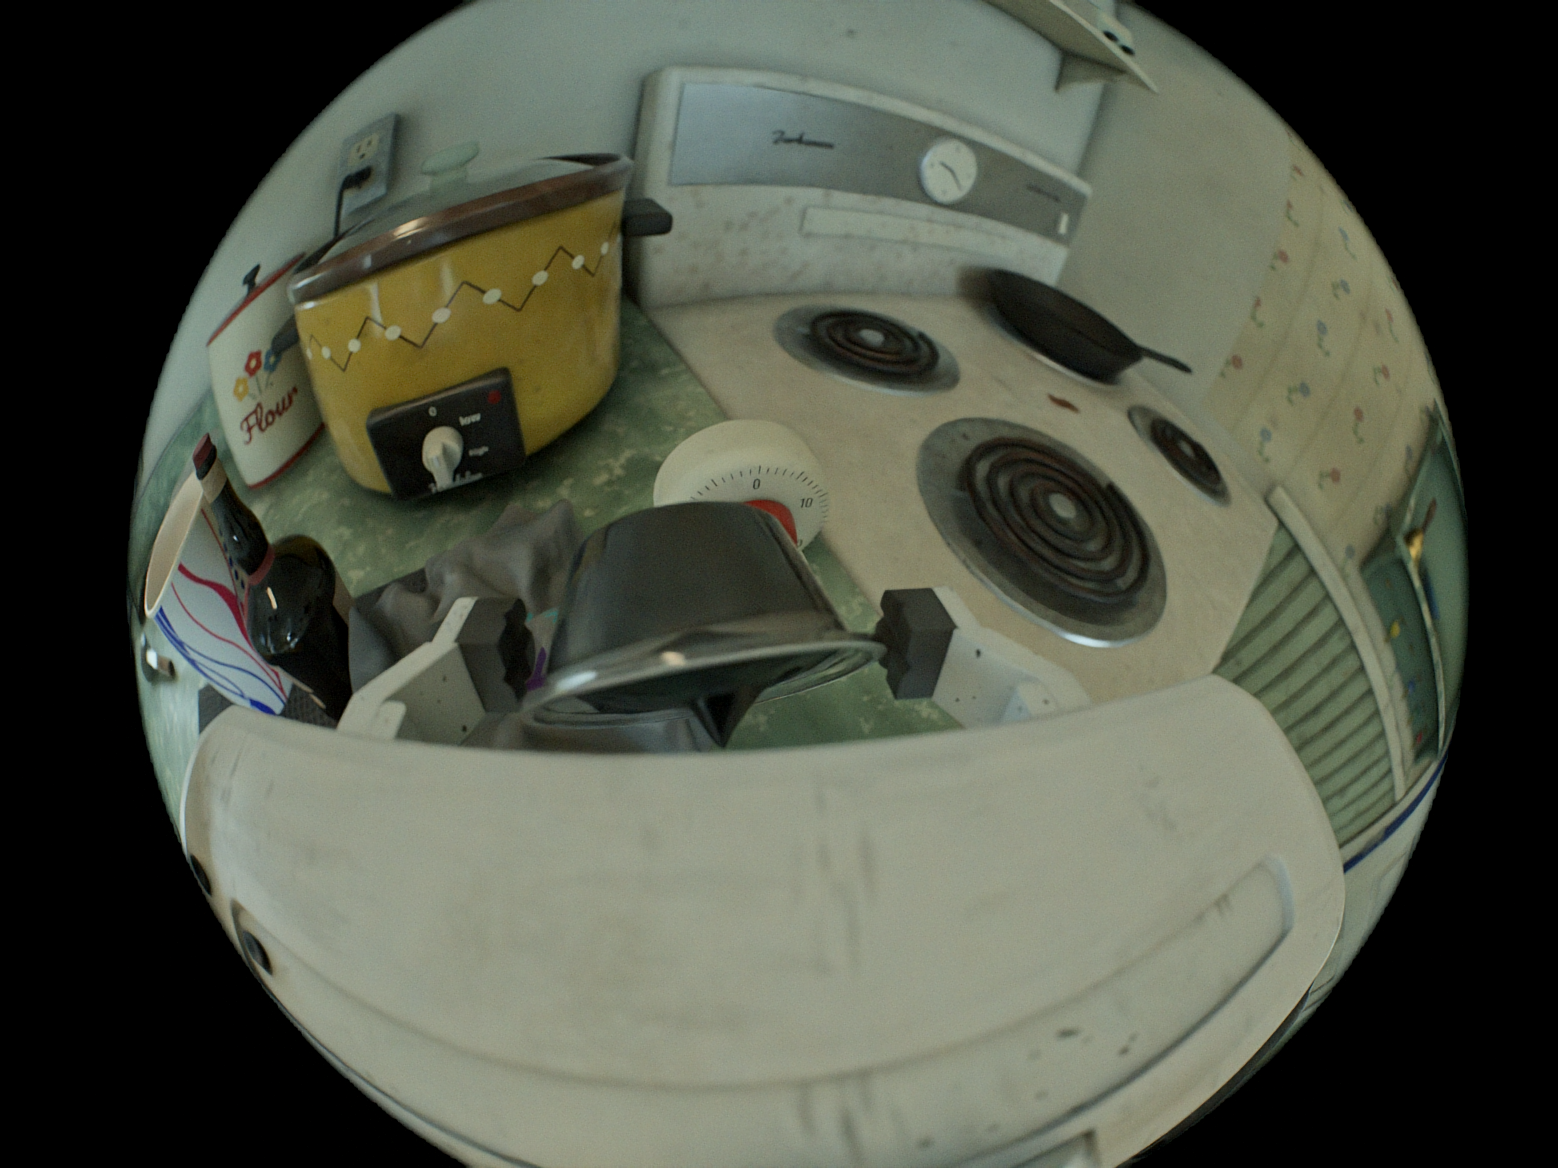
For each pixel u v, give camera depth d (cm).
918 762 5.5
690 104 28.5
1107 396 55.5
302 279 10.4
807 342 45.4
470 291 16.9
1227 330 52.2
